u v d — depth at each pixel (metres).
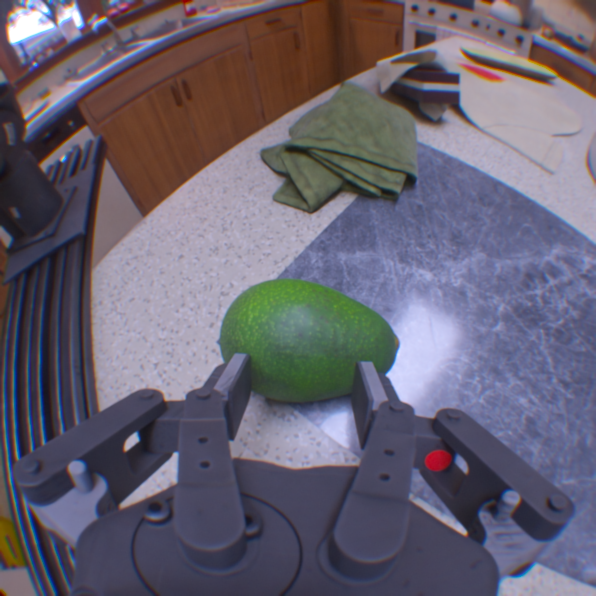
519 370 0.184
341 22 1.577
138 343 0.229
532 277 0.219
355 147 0.258
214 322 0.231
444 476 0.084
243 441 0.186
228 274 0.252
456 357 0.197
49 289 0.242
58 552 0.118
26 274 0.253
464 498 0.069
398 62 0.379
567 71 0.882
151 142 1.264
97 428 0.069
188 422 0.073
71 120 0.867
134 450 0.088
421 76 0.285
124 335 0.234
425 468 0.088
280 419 0.192
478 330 0.204
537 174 0.284
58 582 0.107
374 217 0.264
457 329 0.207
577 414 0.158
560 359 0.181
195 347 0.223
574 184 0.274
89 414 0.189
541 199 0.263
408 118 0.282
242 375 0.121
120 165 1.202
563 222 0.244
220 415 0.086
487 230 0.247
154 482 0.174
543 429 0.160
